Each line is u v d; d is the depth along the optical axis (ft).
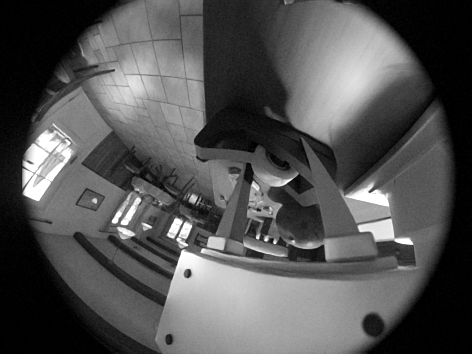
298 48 0.199
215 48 0.249
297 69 0.244
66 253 3.038
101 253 4.929
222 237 0.276
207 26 0.198
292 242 0.623
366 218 0.742
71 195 4.300
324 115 0.321
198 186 9.548
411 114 0.171
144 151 7.271
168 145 5.507
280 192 0.862
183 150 5.469
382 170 0.330
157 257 10.493
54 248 2.595
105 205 7.132
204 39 0.230
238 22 0.181
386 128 0.246
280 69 0.259
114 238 7.933
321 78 0.238
